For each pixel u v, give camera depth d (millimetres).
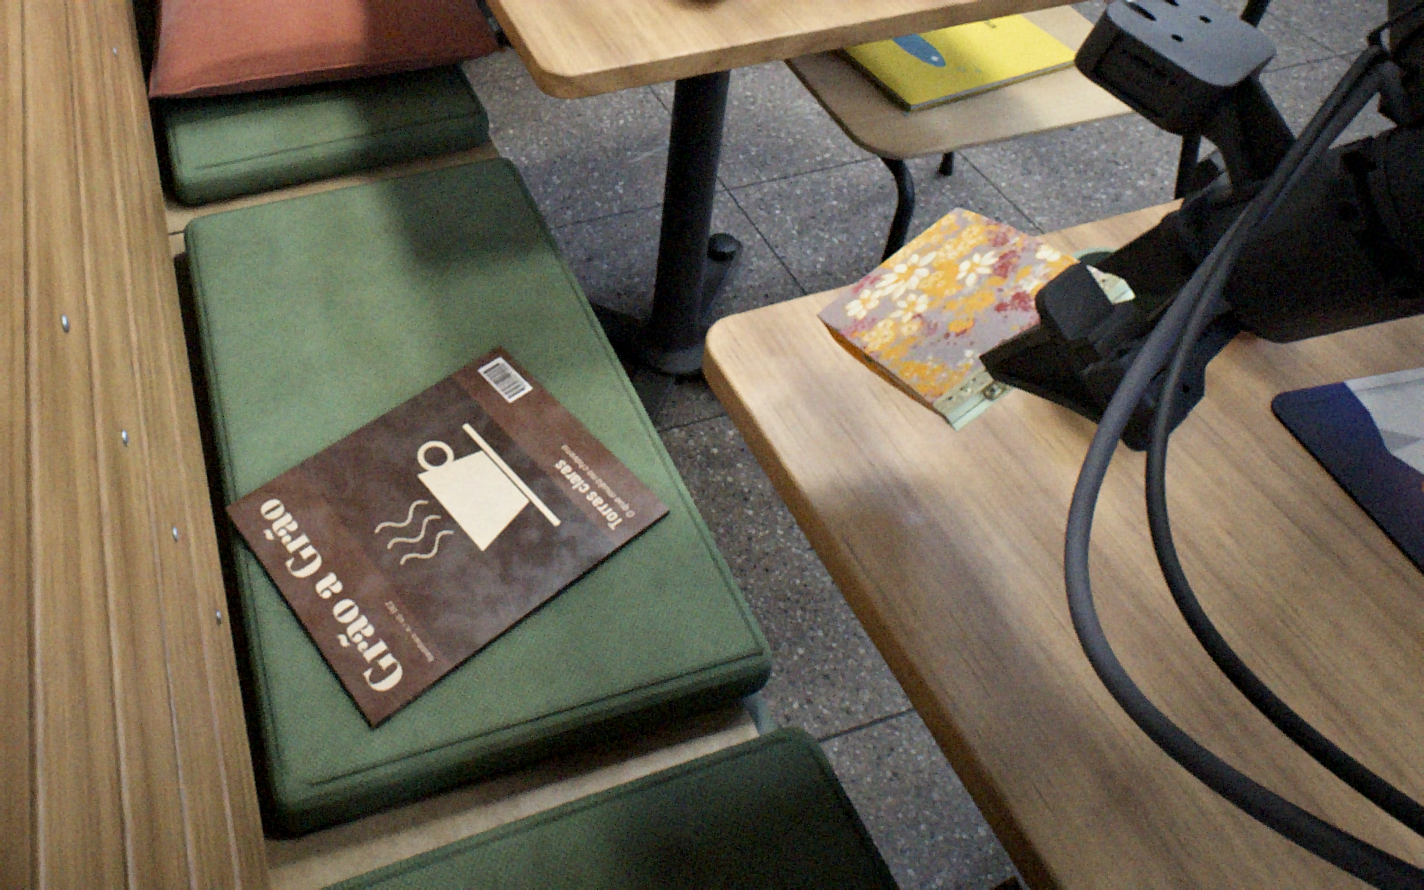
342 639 866
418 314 1131
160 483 738
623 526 935
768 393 683
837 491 629
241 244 1216
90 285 718
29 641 436
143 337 838
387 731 818
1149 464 331
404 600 889
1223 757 517
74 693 453
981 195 1916
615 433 1015
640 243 1847
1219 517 611
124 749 497
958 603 577
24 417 499
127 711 515
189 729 615
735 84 2179
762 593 1373
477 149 1410
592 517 942
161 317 953
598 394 1049
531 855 754
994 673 549
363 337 1110
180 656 646
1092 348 410
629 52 966
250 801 710
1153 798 505
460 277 1170
